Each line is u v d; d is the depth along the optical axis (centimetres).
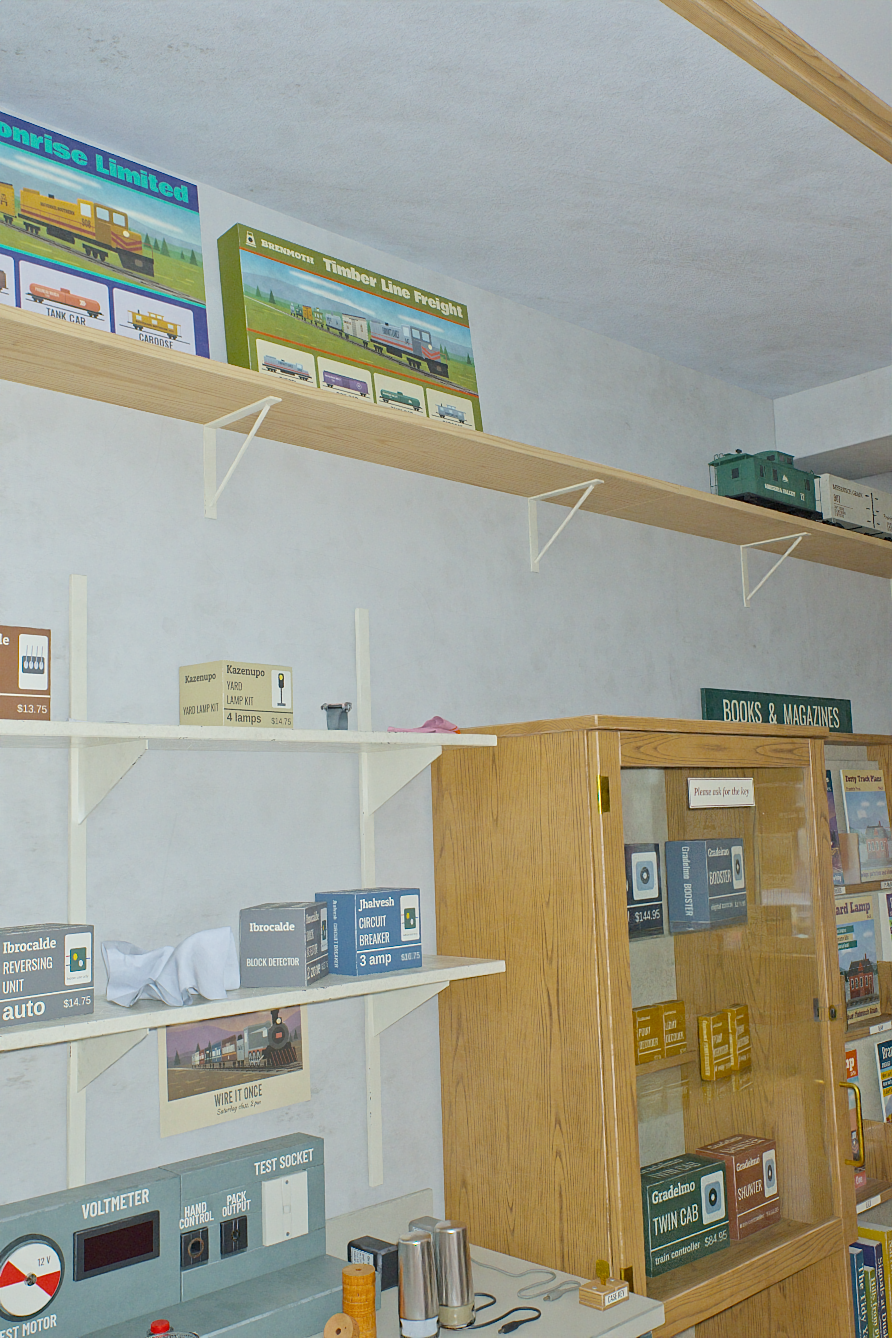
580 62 177.0
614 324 272.3
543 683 251.4
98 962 178.5
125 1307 165.9
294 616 209.8
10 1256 155.1
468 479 238.9
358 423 203.1
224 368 179.5
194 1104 184.6
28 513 178.8
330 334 211.1
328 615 214.9
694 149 201.3
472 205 217.3
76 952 157.5
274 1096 194.4
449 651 234.1
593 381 274.0
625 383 282.1
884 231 232.4
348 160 201.1
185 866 190.0
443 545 236.1
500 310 255.1
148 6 161.8
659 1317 177.5
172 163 200.3
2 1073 167.2
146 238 187.3
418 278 239.6
